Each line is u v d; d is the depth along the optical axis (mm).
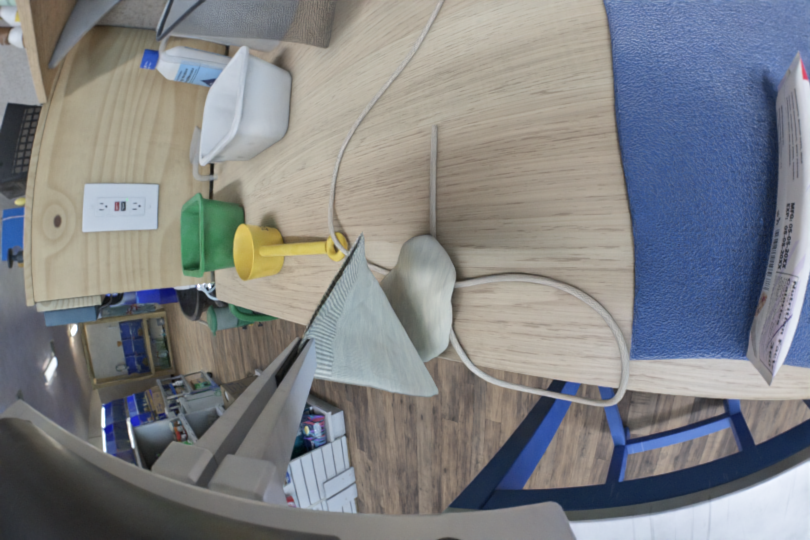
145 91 409
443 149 218
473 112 200
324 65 300
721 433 658
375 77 254
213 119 381
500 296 201
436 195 225
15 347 1482
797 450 85
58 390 2838
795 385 84
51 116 255
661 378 141
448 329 210
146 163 441
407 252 214
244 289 461
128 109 390
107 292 398
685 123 119
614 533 159
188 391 3215
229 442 67
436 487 1423
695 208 123
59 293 319
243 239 373
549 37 159
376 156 259
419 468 1483
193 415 1900
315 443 1693
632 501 171
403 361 190
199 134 518
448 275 202
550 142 171
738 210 107
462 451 1310
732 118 100
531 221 184
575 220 167
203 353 4025
